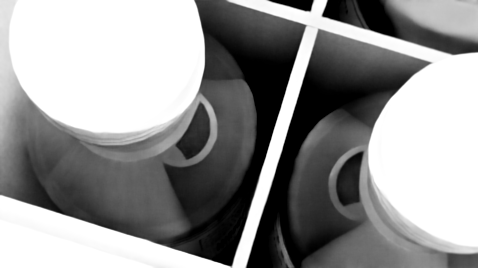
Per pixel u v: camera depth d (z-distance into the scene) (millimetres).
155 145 262
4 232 184
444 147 212
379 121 227
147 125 221
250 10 304
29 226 192
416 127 213
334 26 301
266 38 327
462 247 219
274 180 491
